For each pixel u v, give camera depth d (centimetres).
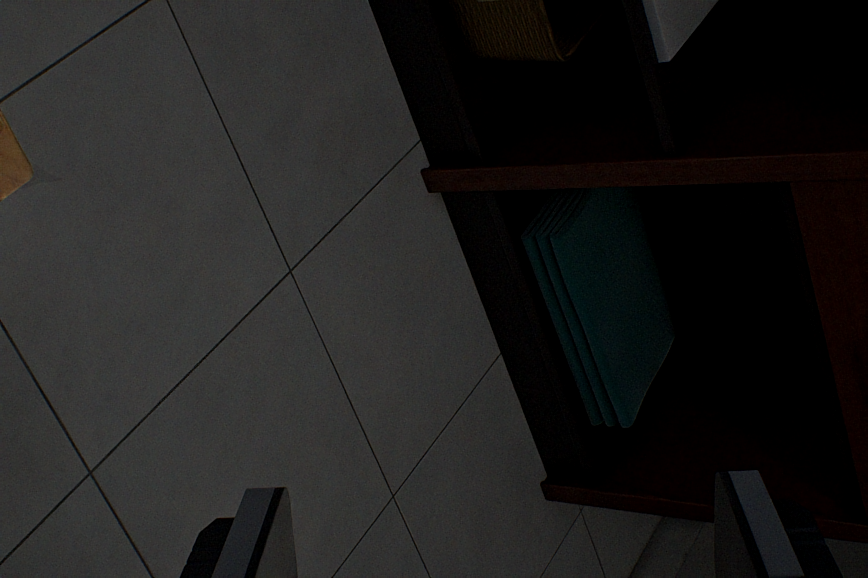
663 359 246.6
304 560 194.7
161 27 170.0
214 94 177.9
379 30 206.3
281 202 189.1
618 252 230.2
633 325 235.7
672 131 188.1
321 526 197.7
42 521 156.6
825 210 181.6
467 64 205.4
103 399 163.5
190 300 175.1
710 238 236.5
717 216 232.8
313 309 195.2
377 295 207.5
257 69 184.5
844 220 181.0
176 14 172.0
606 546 270.6
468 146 209.3
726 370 253.3
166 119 171.0
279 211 188.8
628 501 237.9
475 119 207.5
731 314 244.4
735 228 232.3
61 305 158.1
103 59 162.4
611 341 229.4
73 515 160.1
